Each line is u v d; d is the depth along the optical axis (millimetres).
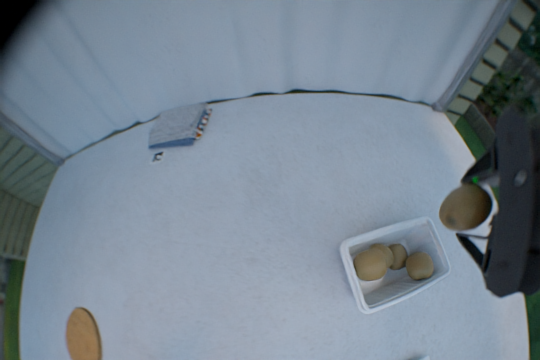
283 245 328
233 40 312
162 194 367
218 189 368
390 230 261
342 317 286
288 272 312
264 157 397
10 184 579
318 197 362
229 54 347
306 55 389
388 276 308
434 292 295
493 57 345
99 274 297
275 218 346
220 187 370
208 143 417
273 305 293
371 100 493
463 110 678
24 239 879
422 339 265
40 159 586
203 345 265
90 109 348
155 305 284
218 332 274
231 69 391
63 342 224
